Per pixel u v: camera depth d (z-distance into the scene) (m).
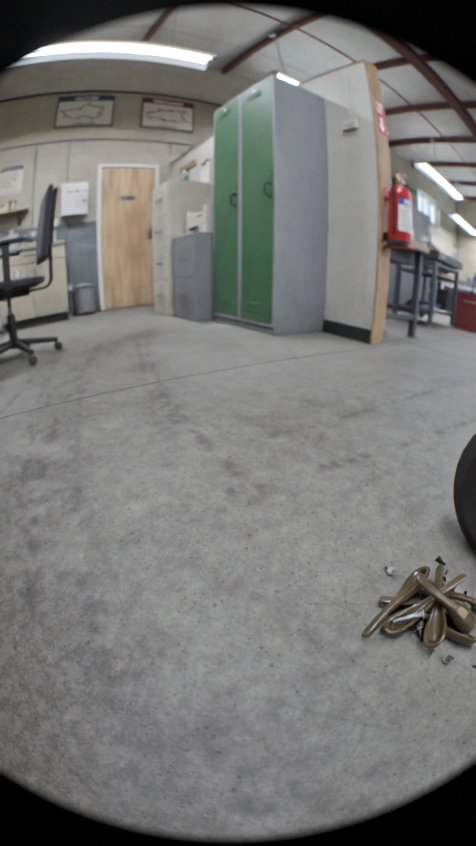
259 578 0.397
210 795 0.138
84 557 0.414
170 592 0.373
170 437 0.751
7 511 0.483
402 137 4.327
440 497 0.527
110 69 2.103
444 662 0.240
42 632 0.290
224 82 2.943
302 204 1.625
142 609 0.346
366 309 1.761
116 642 0.298
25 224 2.779
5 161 2.201
